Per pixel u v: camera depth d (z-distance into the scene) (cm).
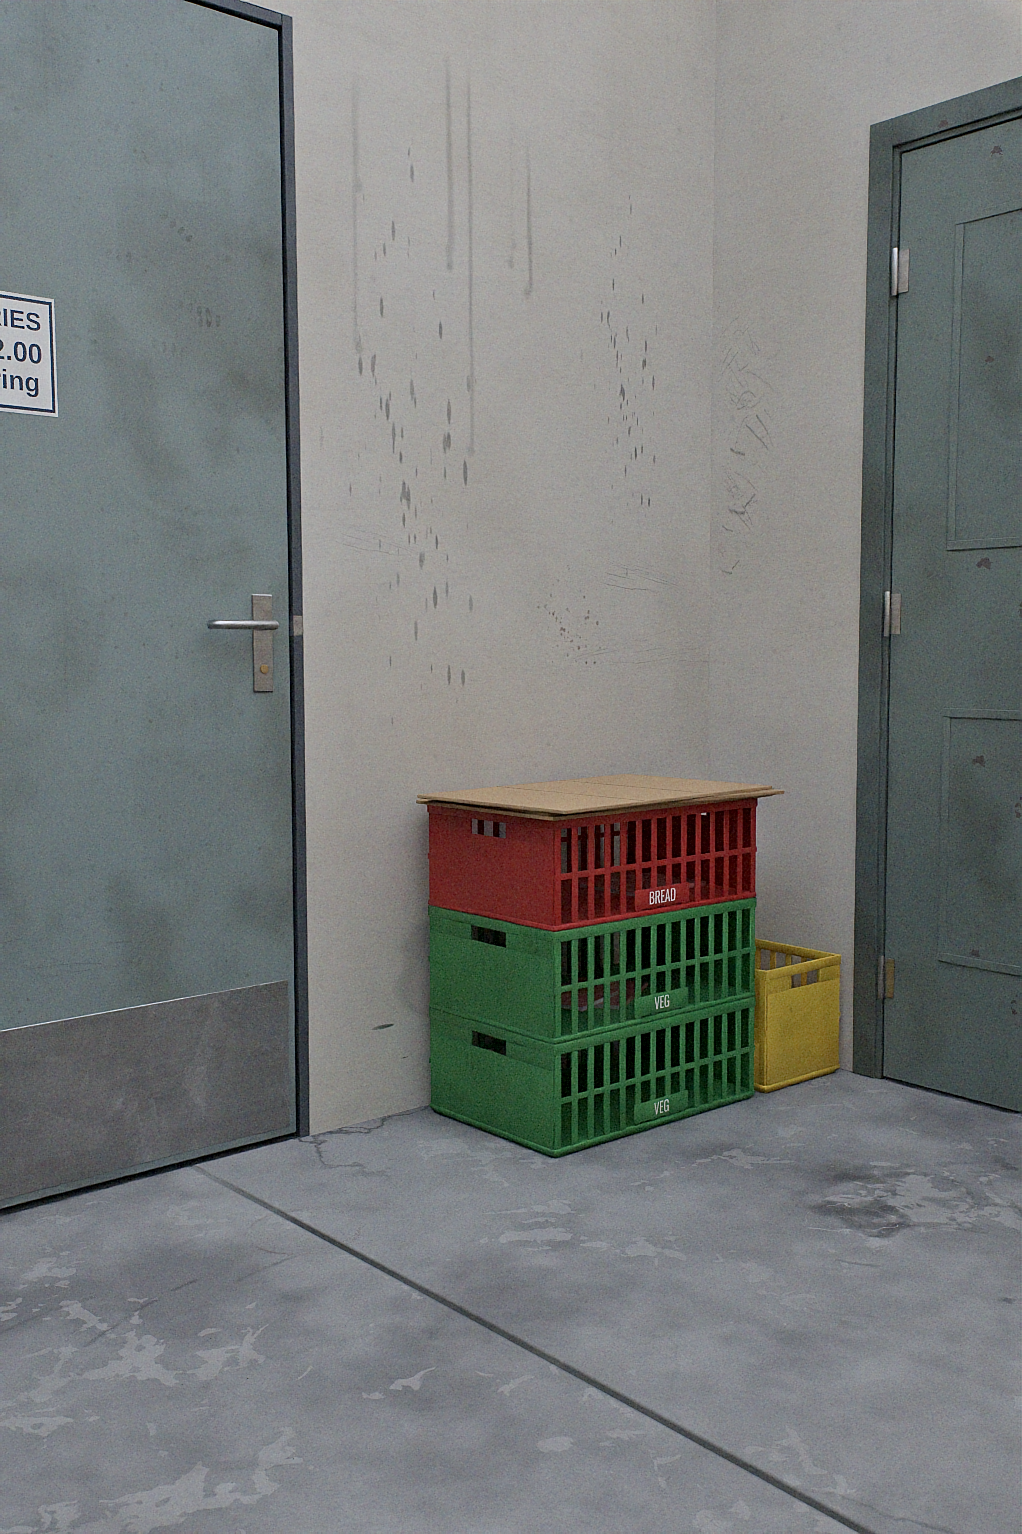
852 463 340.4
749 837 325.8
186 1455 187.0
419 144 308.6
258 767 292.6
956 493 320.7
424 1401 199.5
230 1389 203.0
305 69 290.0
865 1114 318.5
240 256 283.6
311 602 297.9
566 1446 188.5
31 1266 243.1
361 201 300.1
